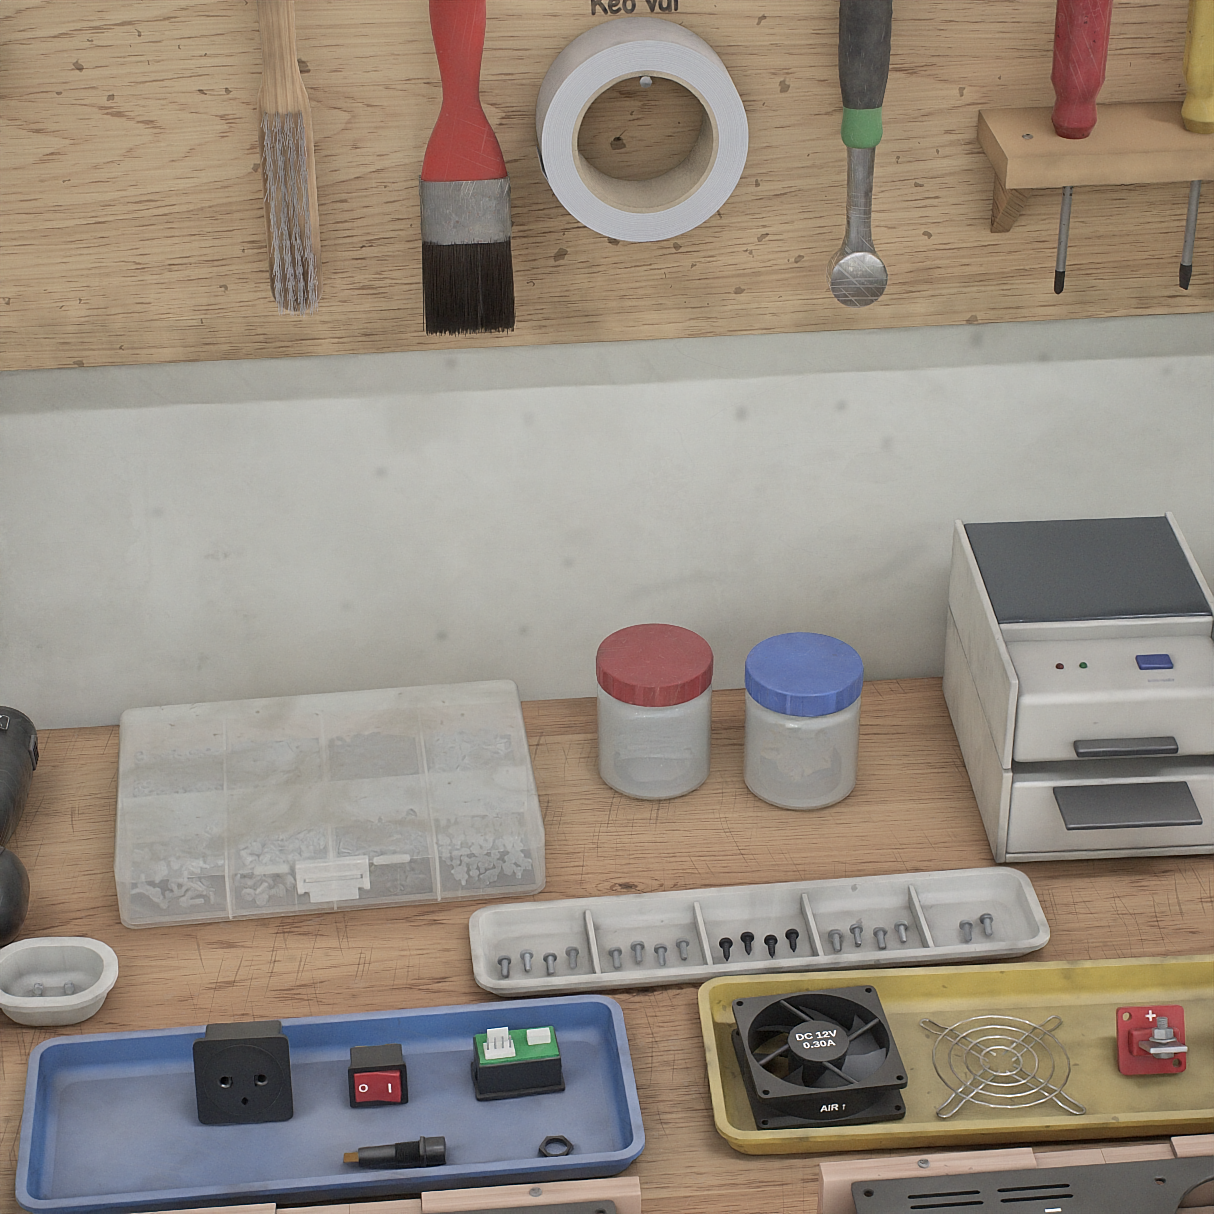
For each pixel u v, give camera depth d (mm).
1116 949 1515
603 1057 1435
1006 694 1525
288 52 1429
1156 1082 1417
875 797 1643
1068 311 1599
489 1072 1398
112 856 1597
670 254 1554
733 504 1682
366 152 1502
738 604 1722
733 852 1596
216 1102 1386
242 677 1715
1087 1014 1464
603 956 1510
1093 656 1555
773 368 1634
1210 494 1713
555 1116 1397
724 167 1467
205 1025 1431
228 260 1529
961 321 1595
